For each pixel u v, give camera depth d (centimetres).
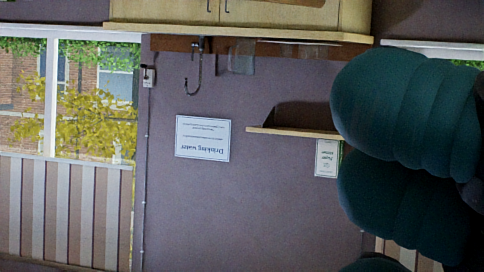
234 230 527.7
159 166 545.0
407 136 8.8
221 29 462.4
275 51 505.5
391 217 10.1
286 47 502.7
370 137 9.0
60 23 566.7
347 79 9.1
